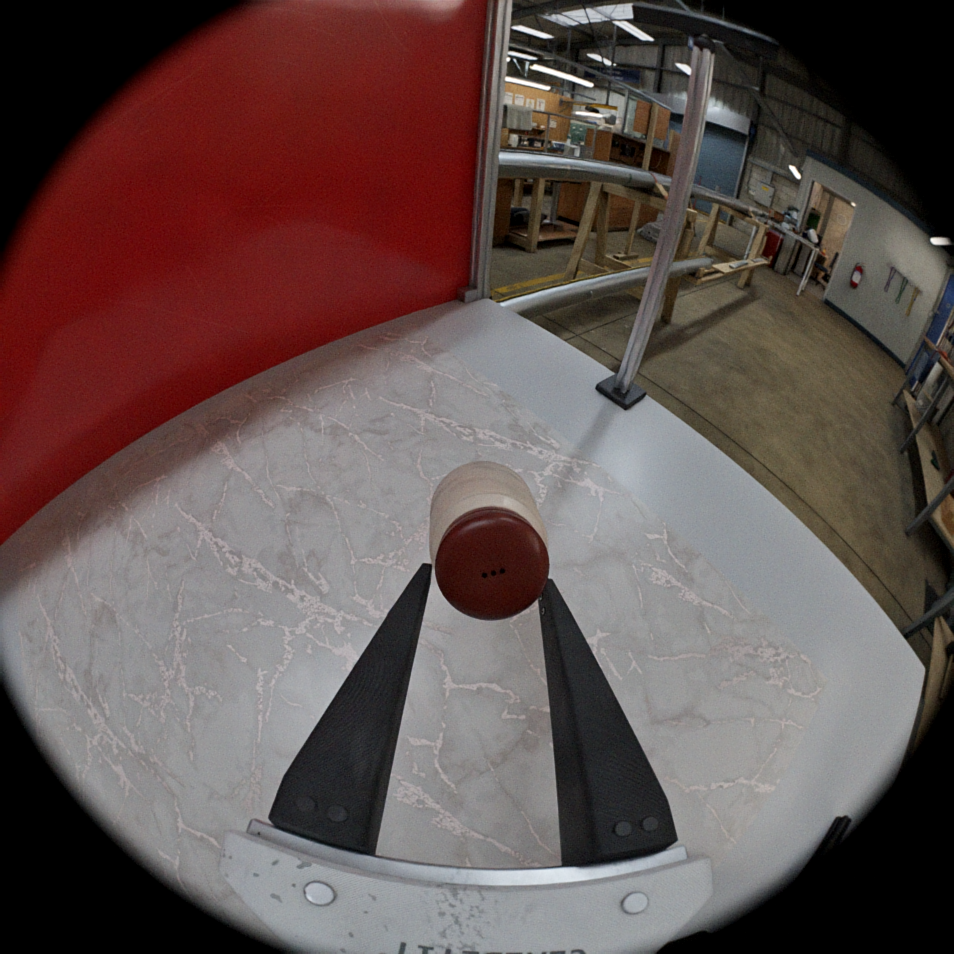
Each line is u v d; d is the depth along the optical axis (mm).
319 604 330
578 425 513
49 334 251
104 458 416
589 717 86
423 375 562
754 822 178
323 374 557
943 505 1047
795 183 5443
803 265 5041
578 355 631
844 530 1260
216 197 335
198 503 389
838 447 1668
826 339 2940
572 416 524
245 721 245
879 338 3564
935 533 1227
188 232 340
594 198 1973
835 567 369
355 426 486
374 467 443
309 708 265
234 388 535
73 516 343
